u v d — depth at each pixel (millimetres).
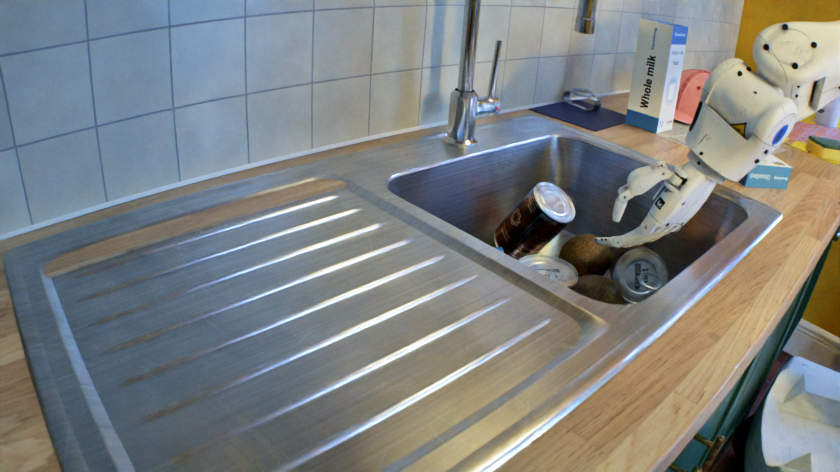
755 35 1734
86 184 594
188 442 346
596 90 1256
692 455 884
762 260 622
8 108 493
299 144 789
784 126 535
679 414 395
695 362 451
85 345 414
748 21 1736
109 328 438
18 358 381
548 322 499
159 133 638
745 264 610
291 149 783
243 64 678
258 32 673
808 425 1194
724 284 567
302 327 468
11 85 487
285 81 731
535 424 379
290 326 468
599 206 963
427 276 551
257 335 453
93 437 326
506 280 554
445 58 908
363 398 402
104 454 316
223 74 665
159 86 613
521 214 861
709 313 517
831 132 1322
